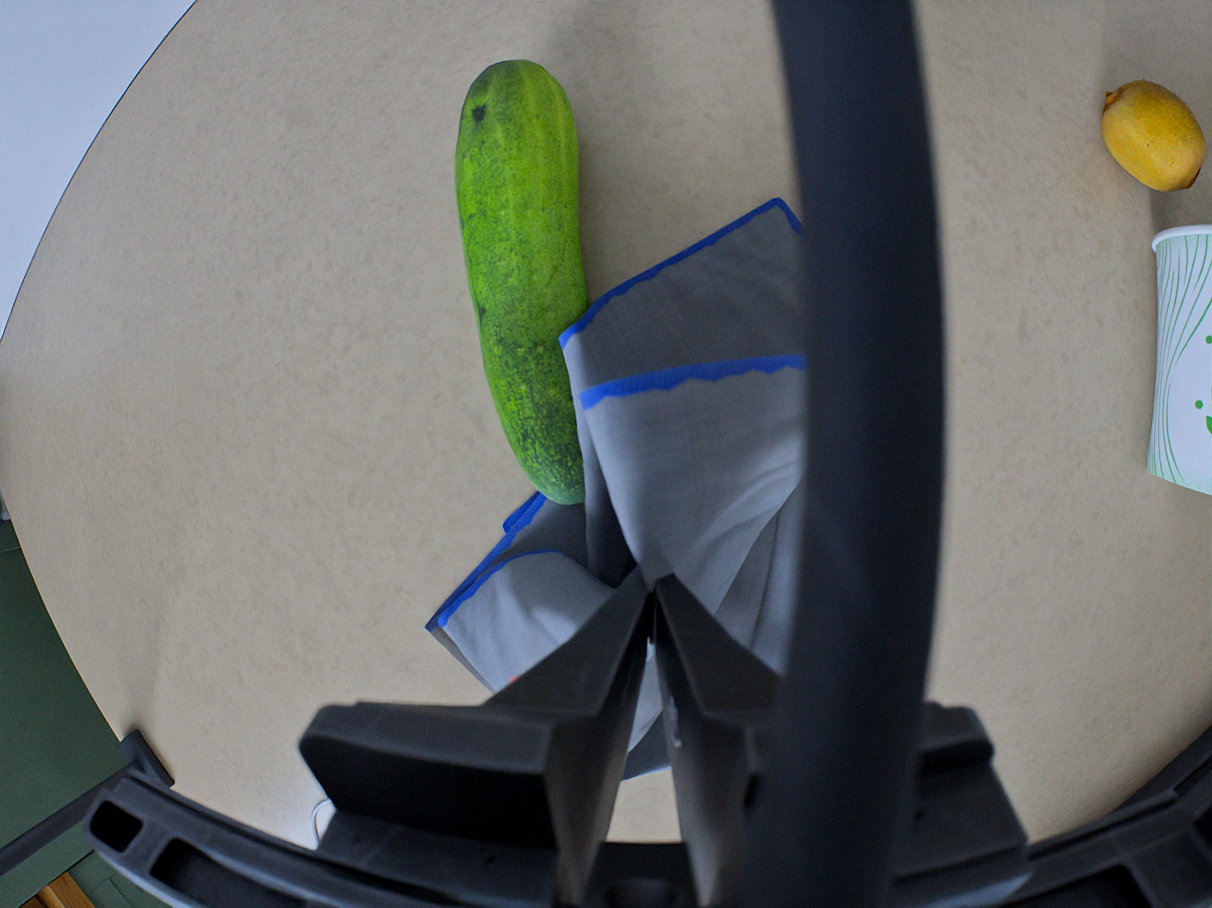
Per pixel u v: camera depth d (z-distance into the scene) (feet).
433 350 0.726
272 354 0.780
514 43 0.660
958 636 0.628
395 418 0.746
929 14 0.533
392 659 0.792
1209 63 0.401
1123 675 0.563
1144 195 0.487
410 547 0.762
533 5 0.647
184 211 0.802
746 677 0.238
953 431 0.609
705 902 0.180
